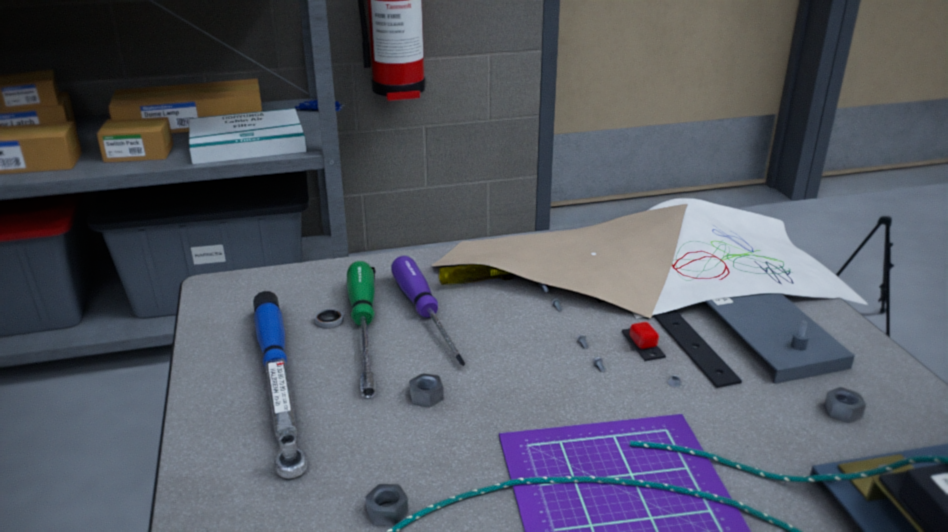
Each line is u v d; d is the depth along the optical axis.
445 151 2.527
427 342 0.879
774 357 0.823
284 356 0.826
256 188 2.089
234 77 2.267
